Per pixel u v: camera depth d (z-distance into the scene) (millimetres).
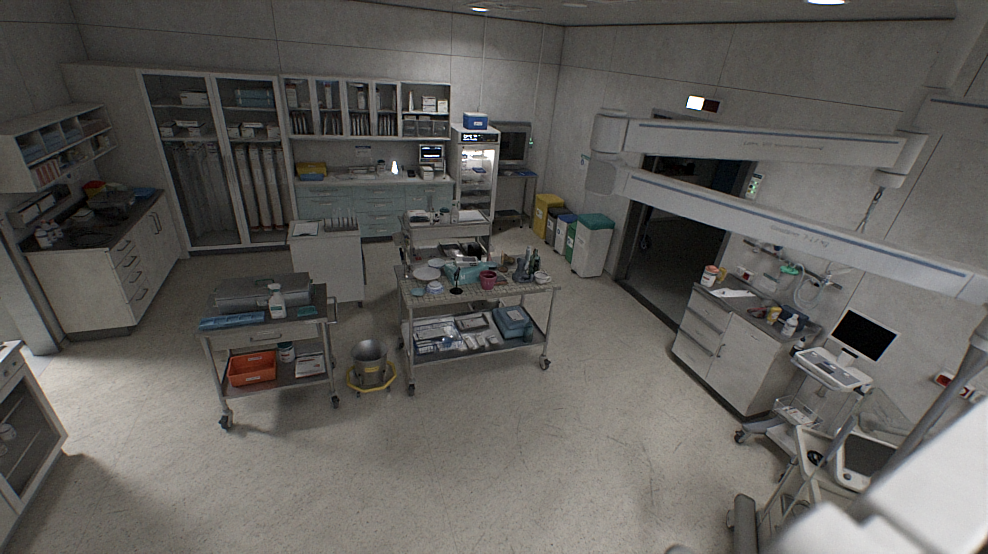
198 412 3189
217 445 2954
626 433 3363
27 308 3373
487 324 3941
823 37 3019
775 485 3050
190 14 4675
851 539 269
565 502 2799
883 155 1319
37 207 3430
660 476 3037
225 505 2590
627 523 2707
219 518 2519
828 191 3091
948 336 2545
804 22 3129
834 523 278
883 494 295
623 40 5009
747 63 3580
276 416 3219
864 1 2183
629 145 1169
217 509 2564
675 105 4364
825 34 3005
